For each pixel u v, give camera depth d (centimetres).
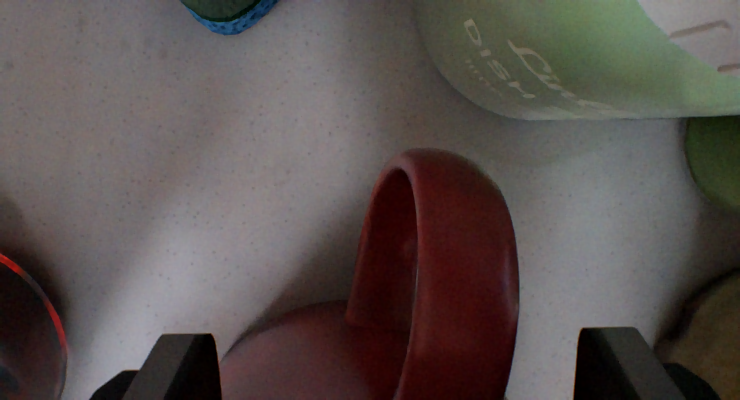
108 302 17.0
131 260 16.9
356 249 17.5
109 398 9.1
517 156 17.6
